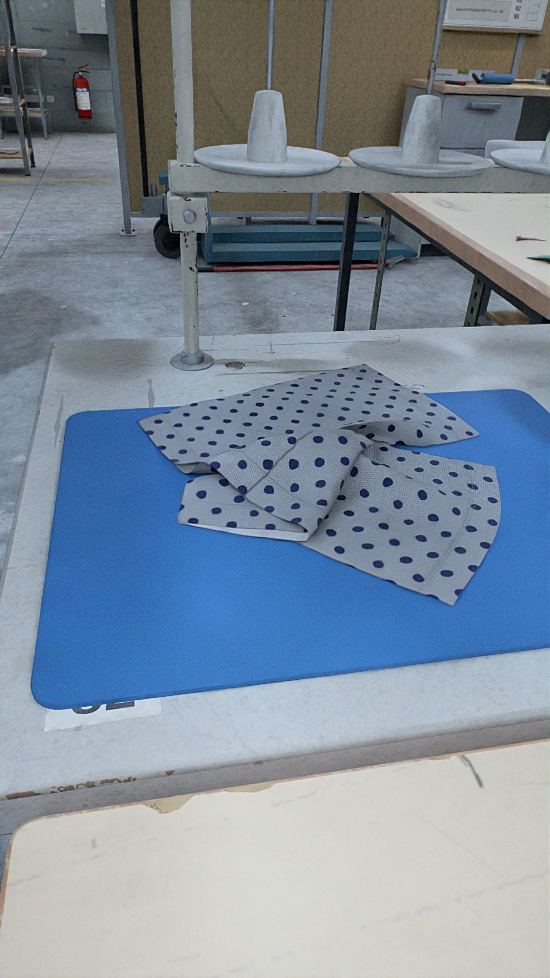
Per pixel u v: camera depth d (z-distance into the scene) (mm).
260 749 332
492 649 386
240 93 3596
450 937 262
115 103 3508
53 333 2661
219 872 279
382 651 382
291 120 3719
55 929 259
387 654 380
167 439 561
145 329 2733
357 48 3574
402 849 289
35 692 349
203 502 486
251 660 372
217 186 599
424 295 3226
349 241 1935
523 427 607
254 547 453
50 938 256
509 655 389
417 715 352
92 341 741
